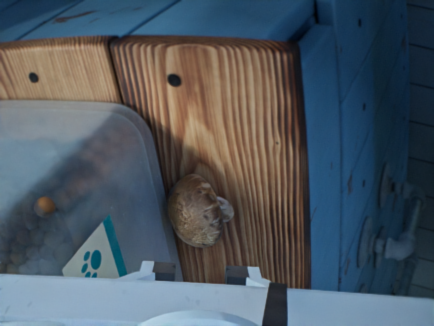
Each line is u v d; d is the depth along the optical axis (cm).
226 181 36.8
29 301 19.1
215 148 35.2
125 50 32.6
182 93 33.2
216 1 40.4
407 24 81.2
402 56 78.1
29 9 49.6
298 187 34.2
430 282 130.5
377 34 57.0
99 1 46.1
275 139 32.5
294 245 37.8
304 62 34.9
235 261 41.8
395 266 117.0
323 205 46.2
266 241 38.8
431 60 90.8
